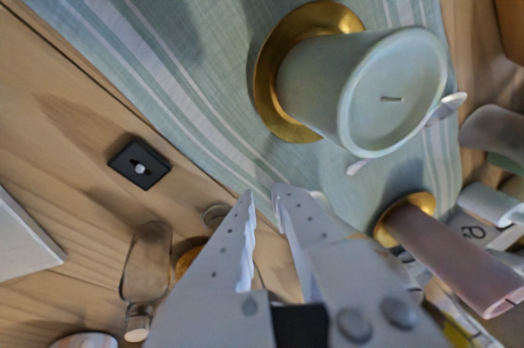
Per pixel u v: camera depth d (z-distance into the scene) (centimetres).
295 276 34.8
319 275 5.3
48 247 19.6
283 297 37.1
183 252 25.7
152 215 22.0
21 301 23.0
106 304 26.6
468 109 26.5
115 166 17.6
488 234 33.8
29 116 15.3
